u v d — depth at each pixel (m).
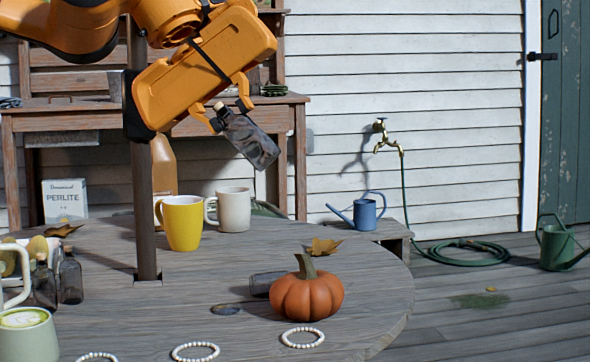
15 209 2.988
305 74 3.728
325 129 3.778
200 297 1.186
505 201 4.013
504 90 3.944
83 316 1.096
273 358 0.951
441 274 3.352
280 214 3.316
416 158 3.887
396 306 1.122
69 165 3.575
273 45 0.867
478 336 2.609
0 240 1.534
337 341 0.994
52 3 0.881
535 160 3.987
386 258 1.379
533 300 2.938
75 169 3.580
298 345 0.971
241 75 0.874
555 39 3.937
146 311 1.121
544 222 4.039
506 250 3.640
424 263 3.536
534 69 3.931
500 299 2.973
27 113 2.971
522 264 3.435
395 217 3.898
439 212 3.943
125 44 3.563
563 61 3.960
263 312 1.114
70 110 2.971
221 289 1.225
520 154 3.996
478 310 2.868
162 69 0.895
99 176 3.601
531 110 3.952
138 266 1.286
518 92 3.960
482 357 2.421
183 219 1.429
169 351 0.968
